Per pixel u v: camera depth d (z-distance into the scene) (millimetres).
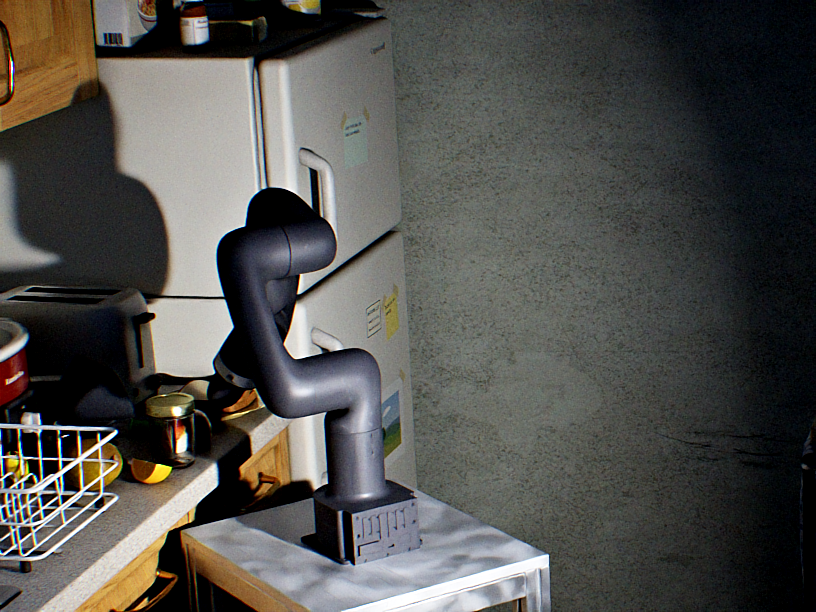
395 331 4156
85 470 3167
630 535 4369
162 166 3640
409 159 4248
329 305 3788
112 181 3663
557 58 4143
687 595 4380
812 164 4107
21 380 3325
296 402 2990
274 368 2982
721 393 4257
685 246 4193
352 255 3908
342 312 3856
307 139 3661
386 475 4124
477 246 4269
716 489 4310
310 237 3073
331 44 3773
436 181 4250
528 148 4199
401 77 4208
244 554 3104
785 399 4236
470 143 4218
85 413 3276
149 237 3678
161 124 3621
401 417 4205
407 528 3092
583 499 4367
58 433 3113
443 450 4395
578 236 4227
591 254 4231
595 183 4193
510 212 4239
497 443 4369
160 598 3099
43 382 3534
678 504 4333
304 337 3680
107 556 2952
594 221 4213
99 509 3053
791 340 4203
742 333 4217
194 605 3214
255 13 3912
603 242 4221
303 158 3621
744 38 4068
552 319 4280
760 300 4194
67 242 3707
